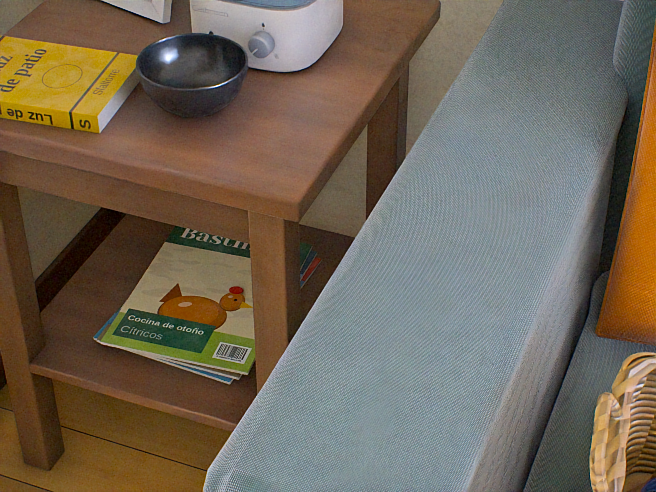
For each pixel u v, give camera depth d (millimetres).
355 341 1081
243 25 1465
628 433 1149
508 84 1399
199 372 1653
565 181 1260
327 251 1852
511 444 1180
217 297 1750
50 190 1485
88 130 1399
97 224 2080
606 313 1326
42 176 1477
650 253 1286
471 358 1065
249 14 1453
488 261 1163
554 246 1191
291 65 1483
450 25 1724
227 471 972
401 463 976
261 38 1448
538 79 1407
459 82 1407
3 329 1647
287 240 1387
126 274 1812
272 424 1007
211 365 1648
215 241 1846
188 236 1855
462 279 1144
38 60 1475
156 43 1440
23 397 1716
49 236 1970
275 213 1321
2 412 1883
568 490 1178
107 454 1819
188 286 1768
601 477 967
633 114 1420
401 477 965
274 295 1431
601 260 1521
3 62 1472
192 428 1858
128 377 1652
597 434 991
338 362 1061
